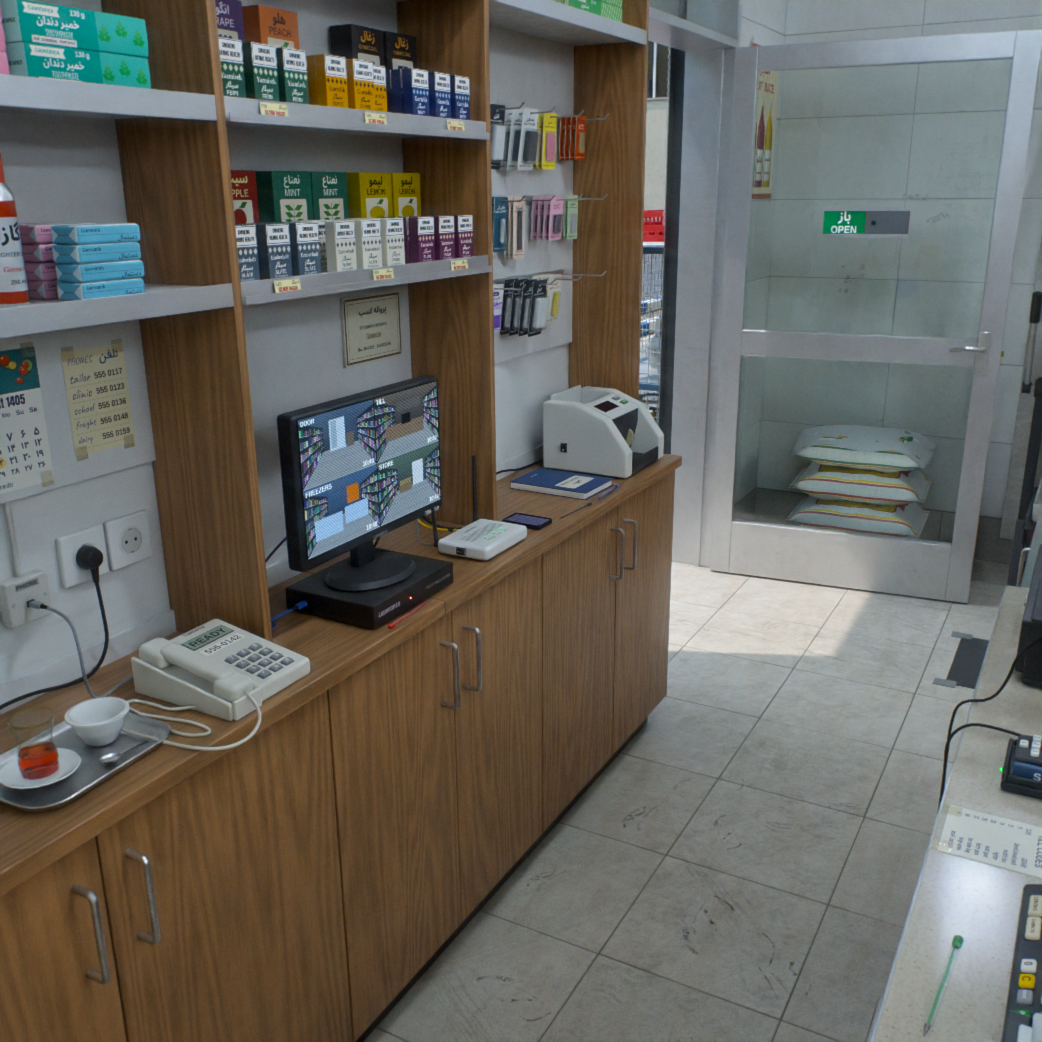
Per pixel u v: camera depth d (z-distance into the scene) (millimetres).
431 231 2013
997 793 1248
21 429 1507
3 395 1475
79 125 1521
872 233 3903
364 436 1836
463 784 2153
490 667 2184
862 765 3010
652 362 5114
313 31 1919
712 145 4072
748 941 2310
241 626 1746
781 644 3811
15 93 1208
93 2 1513
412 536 2321
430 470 2038
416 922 2063
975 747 1350
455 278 2227
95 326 1594
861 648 3772
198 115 1449
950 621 3999
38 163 1473
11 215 1245
